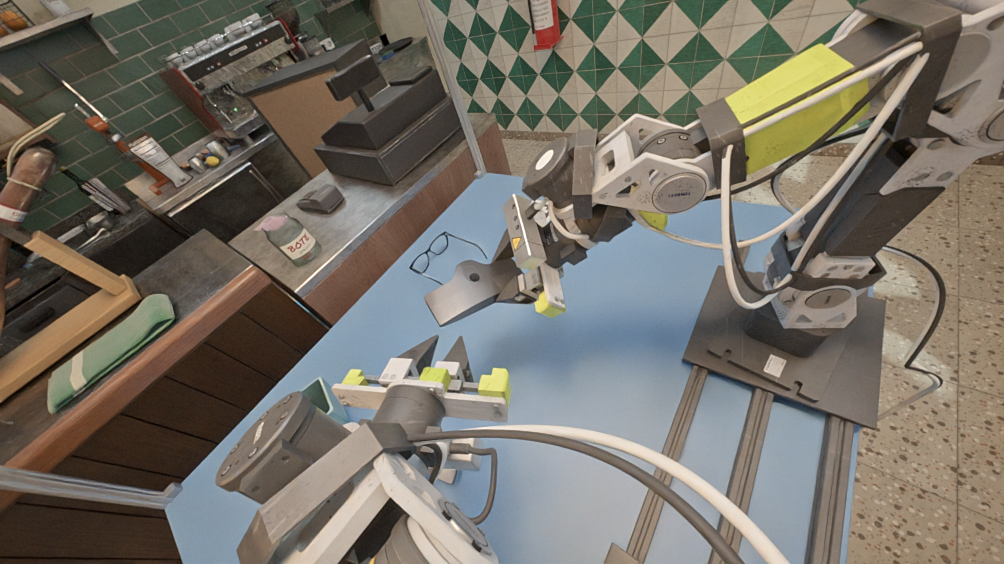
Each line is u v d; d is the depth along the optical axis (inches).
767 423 16.42
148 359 25.28
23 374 27.52
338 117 62.93
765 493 15.39
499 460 19.70
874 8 8.80
